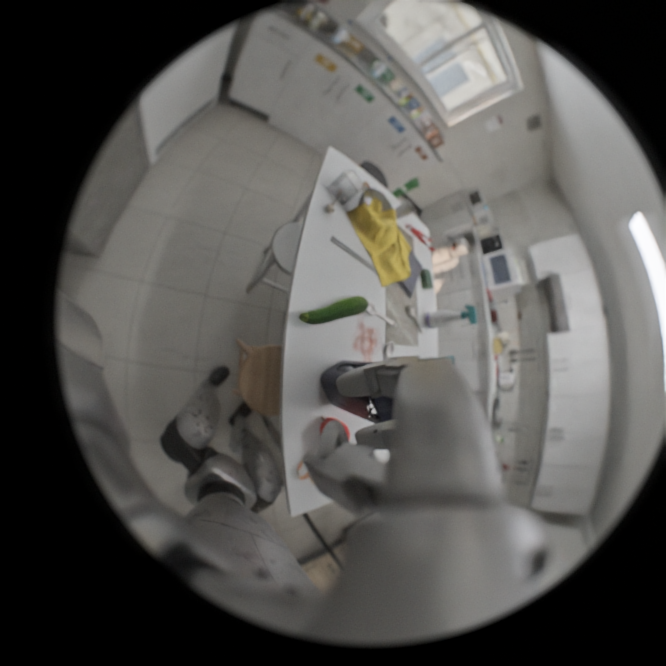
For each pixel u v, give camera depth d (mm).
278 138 1051
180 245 612
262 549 92
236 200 846
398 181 1733
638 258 393
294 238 697
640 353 442
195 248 678
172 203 546
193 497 137
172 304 583
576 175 829
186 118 408
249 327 888
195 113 449
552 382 1181
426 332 797
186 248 639
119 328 354
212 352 721
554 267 1286
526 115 812
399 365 116
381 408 271
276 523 683
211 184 712
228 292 817
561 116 527
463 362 1760
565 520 600
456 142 1434
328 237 476
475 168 1722
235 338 823
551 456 967
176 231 587
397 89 940
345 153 1390
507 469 1402
